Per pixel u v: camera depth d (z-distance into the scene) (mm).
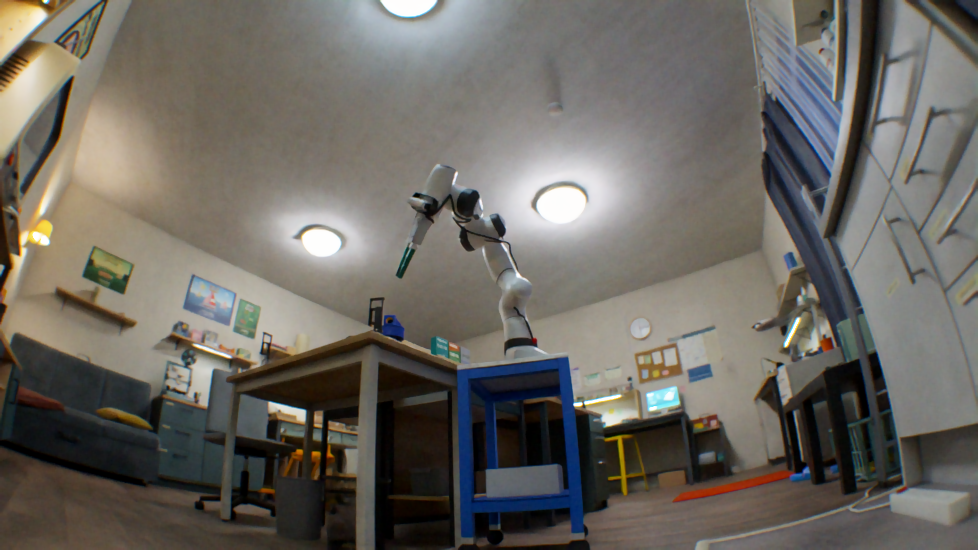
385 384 1732
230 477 1568
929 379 456
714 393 3975
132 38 1650
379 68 2239
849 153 622
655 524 1417
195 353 3279
